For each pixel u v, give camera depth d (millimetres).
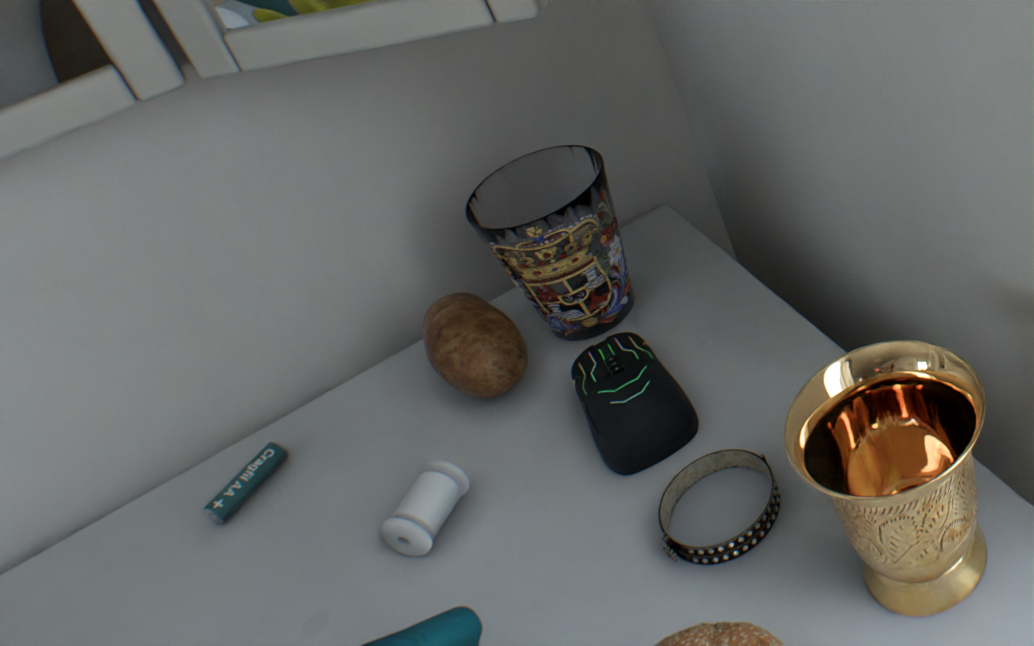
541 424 641
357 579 567
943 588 484
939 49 486
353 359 730
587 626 515
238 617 560
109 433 650
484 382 636
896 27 508
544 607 529
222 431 691
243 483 629
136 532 628
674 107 826
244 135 645
